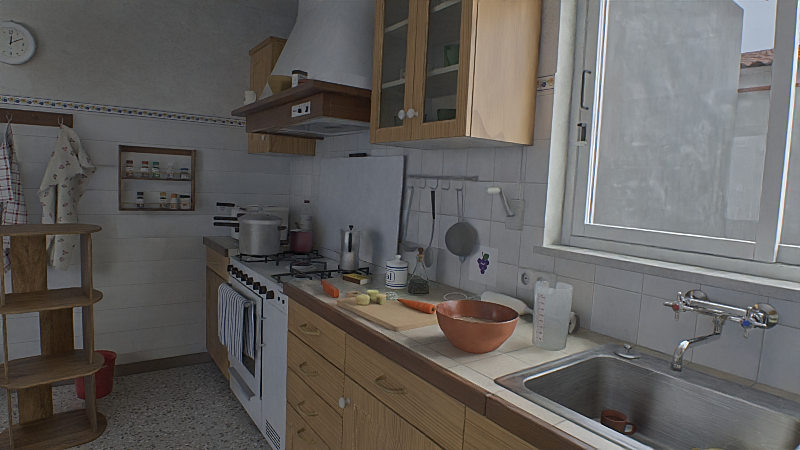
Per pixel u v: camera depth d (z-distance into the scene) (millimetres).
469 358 1133
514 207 1621
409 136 1627
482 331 1103
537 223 1567
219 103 3063
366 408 1370
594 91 1496
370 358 1347
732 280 1069
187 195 2969
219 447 2180
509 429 878
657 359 1167
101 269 2751
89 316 2163
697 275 1134
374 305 1514
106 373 2574
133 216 2826
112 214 2757
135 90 2767
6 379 1926
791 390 983
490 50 1414
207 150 3043
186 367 3073
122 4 2675
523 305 1503
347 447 1472
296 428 1843
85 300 2125
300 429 1739
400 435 1224
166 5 2813
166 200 2888
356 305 1503
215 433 2300
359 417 1416
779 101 1080
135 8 2717
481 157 1783
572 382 1124
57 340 2306
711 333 1052
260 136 2972
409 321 1357
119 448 2107
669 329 1208
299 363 1787
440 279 1992
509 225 1640
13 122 2413
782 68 1073
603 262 1348
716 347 1113
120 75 2711
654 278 1242
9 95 2403
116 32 2674
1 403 2412
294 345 1826
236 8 3059
